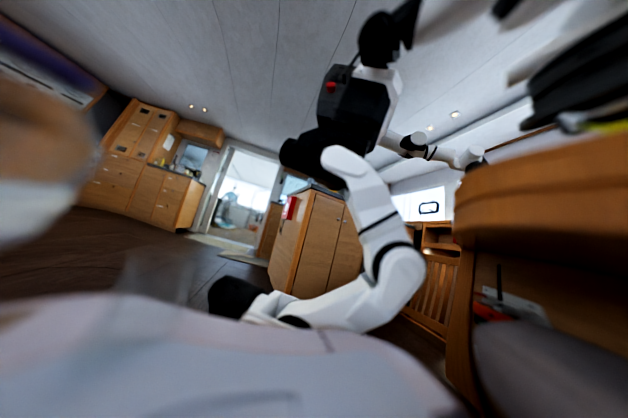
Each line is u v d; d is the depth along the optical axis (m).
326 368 0.164
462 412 0.148
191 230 2.406
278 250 1.288
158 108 1.926
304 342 0.215
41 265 0.616
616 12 0.275
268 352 0.174
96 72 1.576
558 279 0.355
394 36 0.284
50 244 0.764
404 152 0.624
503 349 0.170
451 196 1.509
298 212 1.126
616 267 0.255
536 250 0.266
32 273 0.575
